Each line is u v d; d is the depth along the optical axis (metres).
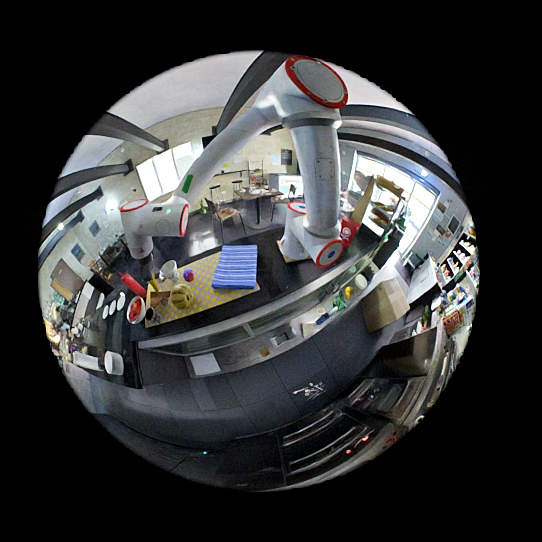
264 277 0.476
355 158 1.714
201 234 2.345
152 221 0.162
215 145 0.150
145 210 0.147
